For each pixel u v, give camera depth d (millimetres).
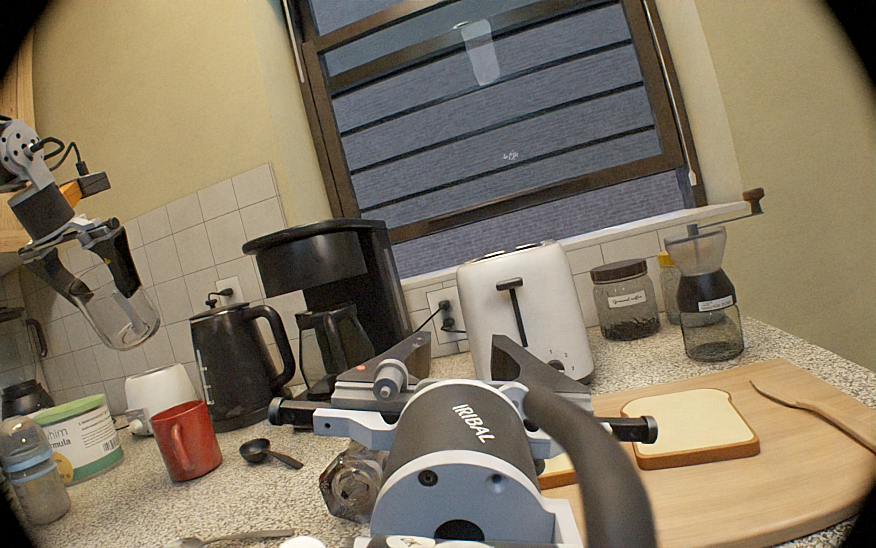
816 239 709
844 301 709
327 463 509
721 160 789
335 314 658
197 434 556
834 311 716
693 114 859
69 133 1059
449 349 888
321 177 1092
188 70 947
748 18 685
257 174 934
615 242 789
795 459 259
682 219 762
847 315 710
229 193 956
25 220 384
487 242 7889
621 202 7290
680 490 272
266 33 959
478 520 122
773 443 285
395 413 189
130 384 820
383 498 122
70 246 1105
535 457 173
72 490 587
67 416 615
